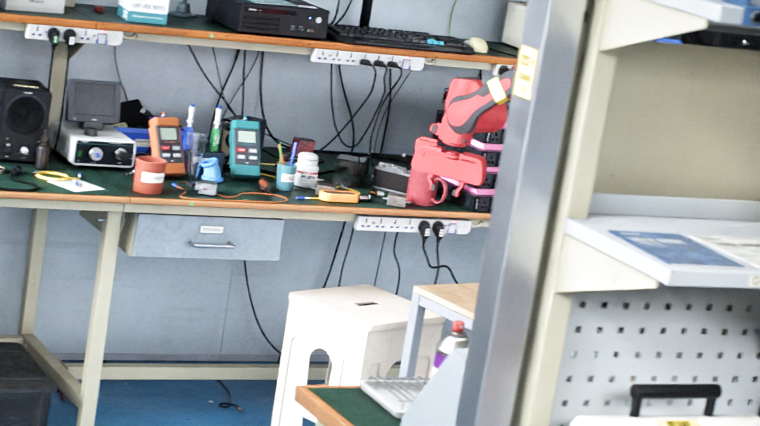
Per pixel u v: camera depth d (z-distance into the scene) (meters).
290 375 5.577
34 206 5.147
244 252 5.451
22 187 5.139
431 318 5.523
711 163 3.079
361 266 6.488
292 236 6.348
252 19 5.708
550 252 2.913
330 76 6.261
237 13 5.700
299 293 5.551
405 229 5.625
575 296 2.958
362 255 6.479
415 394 3.670
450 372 3.213
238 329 6.349
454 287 5.362
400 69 5.871
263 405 5.984
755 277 2.724
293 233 6.347
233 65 6.090
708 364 3.103
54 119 5.771
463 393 2.958
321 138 6.303
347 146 6.054
